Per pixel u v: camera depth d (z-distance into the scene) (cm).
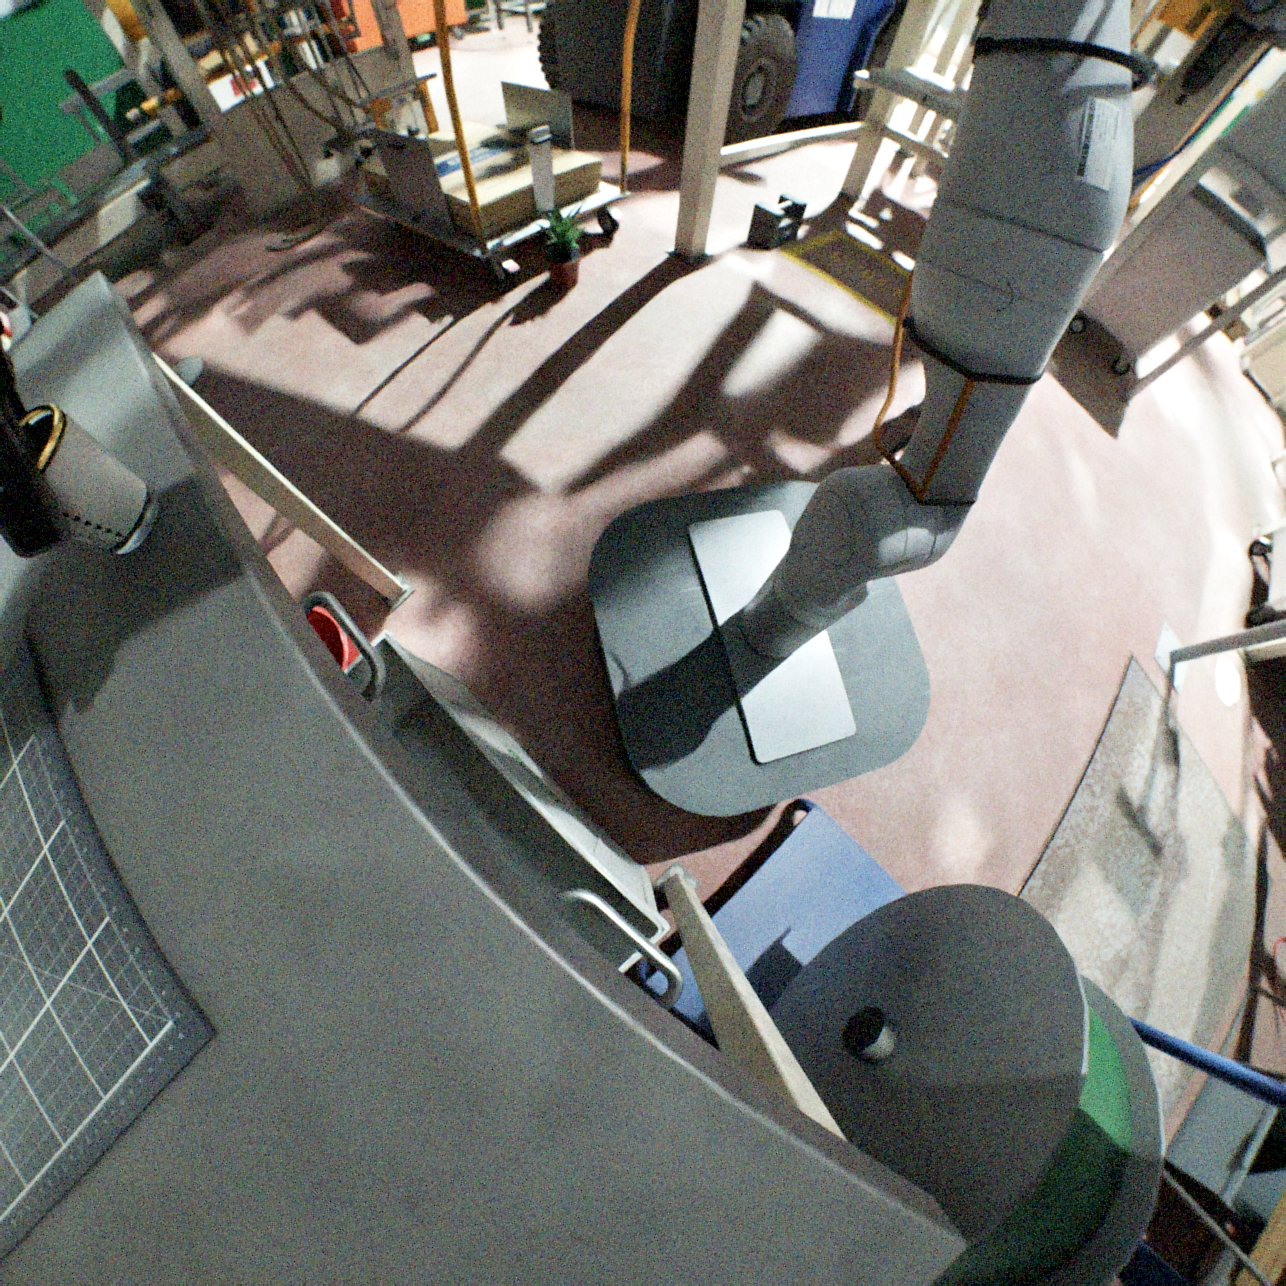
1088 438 114.3
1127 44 6.2
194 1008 10.4
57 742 11.9
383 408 102.7
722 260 120.5
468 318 110.6
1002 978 32.1
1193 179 58.9
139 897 11.3
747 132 132.1
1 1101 8.1
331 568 92.9
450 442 100.5
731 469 101.1
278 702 13.2
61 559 13.9
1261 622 99.0
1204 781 89.6
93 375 16.6
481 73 174.7
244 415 102.5
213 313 114.2
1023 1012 27.5
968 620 96.0
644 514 64.7
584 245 120.1
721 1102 11.1
